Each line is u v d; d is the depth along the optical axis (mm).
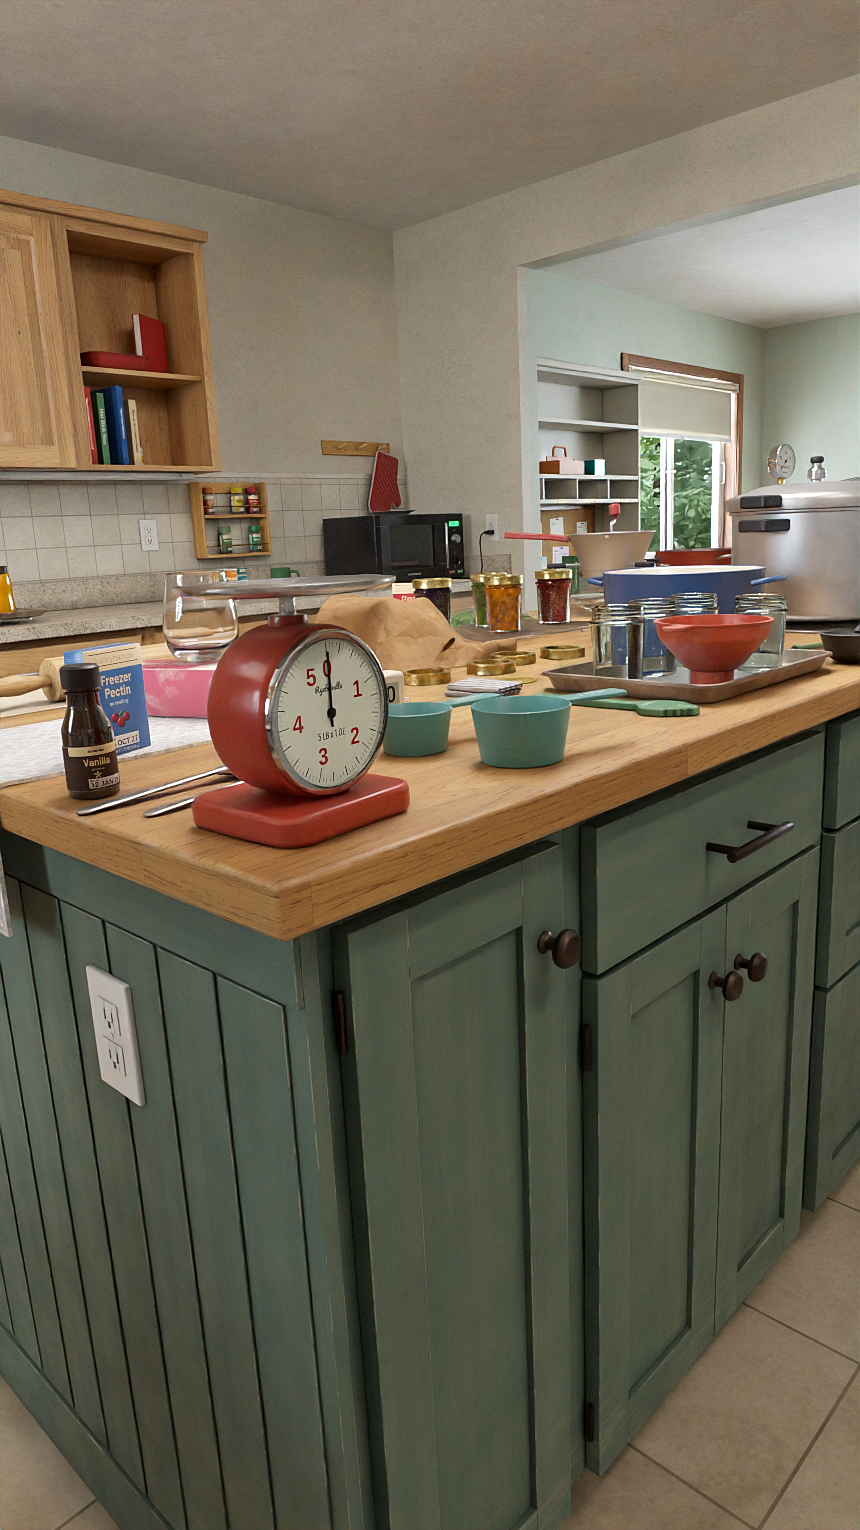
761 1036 1232
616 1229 1004
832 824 1309
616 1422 1062
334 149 3377
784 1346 1342
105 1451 1113
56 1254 1091
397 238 4330
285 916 593
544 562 5407
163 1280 899
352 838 673
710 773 1057
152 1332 943
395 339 4436
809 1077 1410
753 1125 1251
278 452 4051
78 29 2497
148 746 992
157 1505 1033
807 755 1206
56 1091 989
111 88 2835
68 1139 993
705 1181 1148
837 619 1754
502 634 1783
